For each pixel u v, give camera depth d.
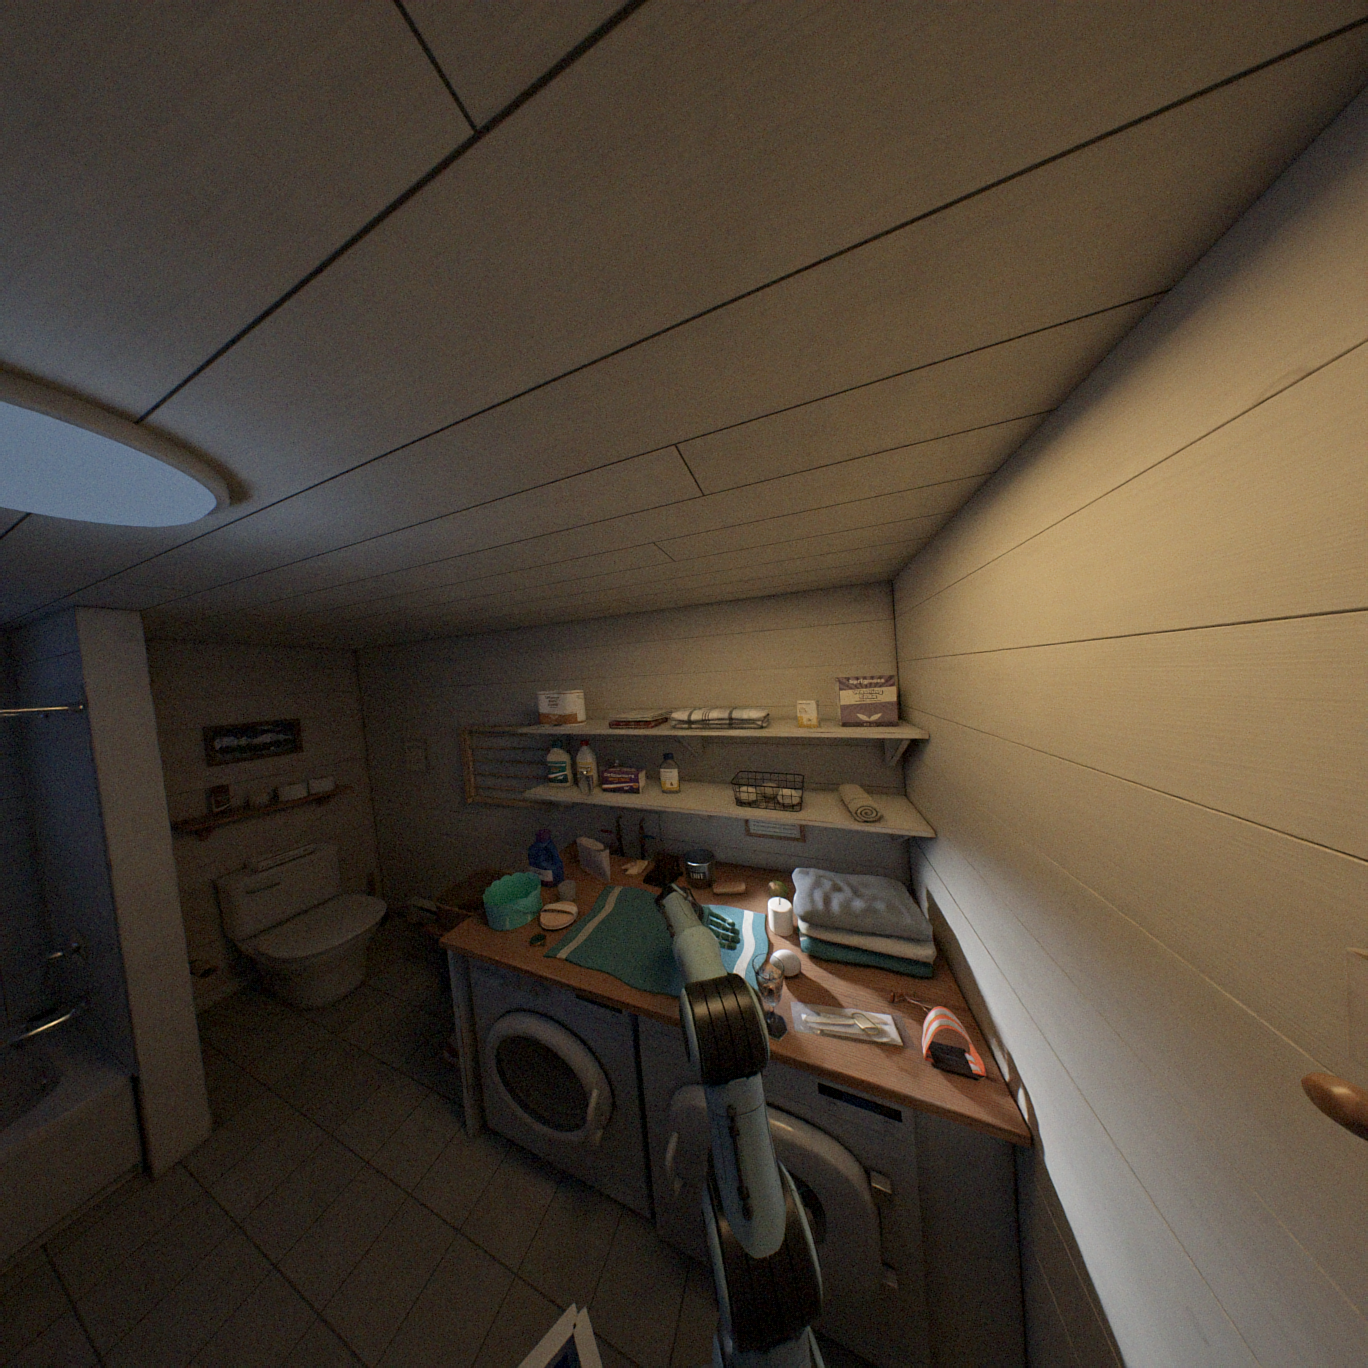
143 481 0.396
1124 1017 0.382
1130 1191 0.391
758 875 1.363
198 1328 0.812
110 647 1.059
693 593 1.244
